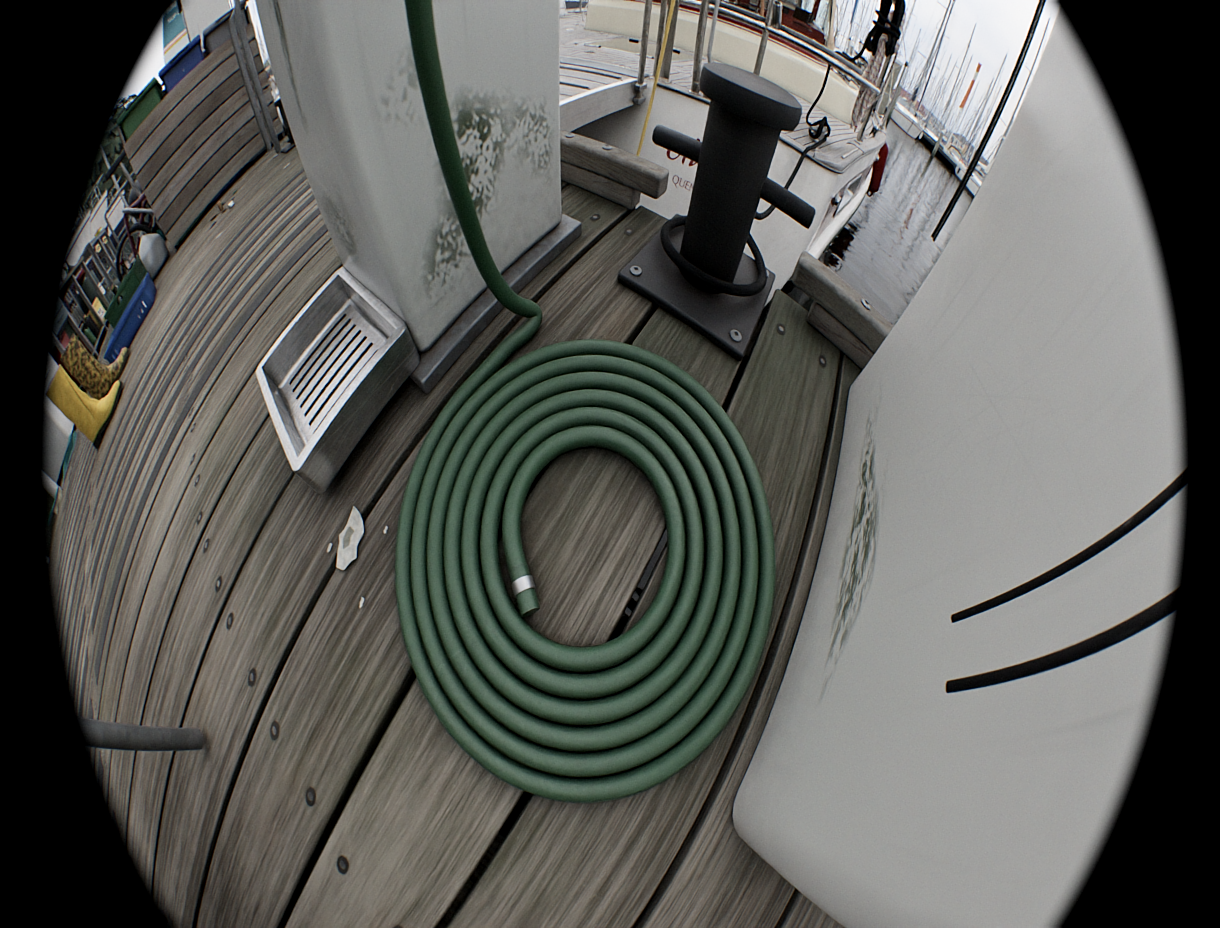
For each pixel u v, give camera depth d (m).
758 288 0.427
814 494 0.372
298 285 0.437
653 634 0.274
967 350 0.161
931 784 0.078
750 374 0.410
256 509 0.279
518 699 0.242
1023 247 0.095
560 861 0.205
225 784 0.140
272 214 0.581
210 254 0.545
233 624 0.220
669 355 0.407
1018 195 0.095
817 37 1.949
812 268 0.405
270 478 0.297
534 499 0.326
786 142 0.870
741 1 2.409
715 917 0.185
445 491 0.302
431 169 0.240
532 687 0.252
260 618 0.234
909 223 3.664
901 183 4.843
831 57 0.628
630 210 0.543
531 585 0.278
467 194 0.227
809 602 0.294
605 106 0.895
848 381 0.429
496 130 0.277
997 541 0.097
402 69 0.158
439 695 0.235
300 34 0.084
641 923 0.187
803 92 1.388
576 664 0.257
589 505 0.328
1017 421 0.098
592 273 0.456
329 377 0.330
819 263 0.413
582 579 0.301
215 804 0.120
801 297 2.167
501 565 0.299
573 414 0.343
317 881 0.141
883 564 0.201
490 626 0.261
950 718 0.087
